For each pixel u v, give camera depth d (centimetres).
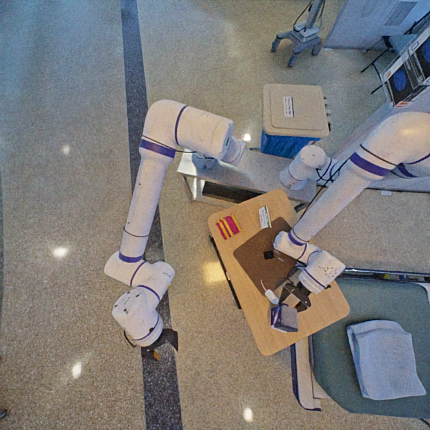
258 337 83.7
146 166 53.9
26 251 180.8
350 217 192.9
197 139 48.6
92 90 248.1
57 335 158.5
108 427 139.7
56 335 158.5
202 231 187.7
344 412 143.0
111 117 233.7
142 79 254.9
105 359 153.2
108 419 141.2
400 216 193.5
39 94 245.5
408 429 139.9
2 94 245.3
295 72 260.3
